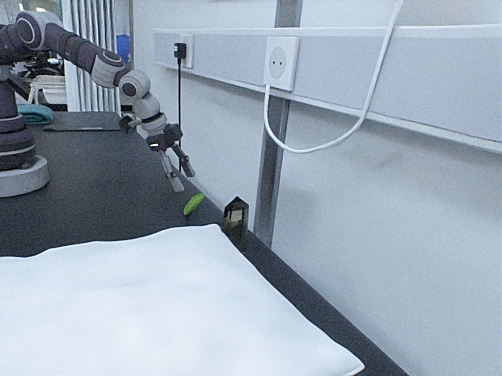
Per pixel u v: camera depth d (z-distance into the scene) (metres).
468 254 0.417
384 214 0.517
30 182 0.740
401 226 0.494
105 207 0.707
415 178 0.467
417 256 0.477
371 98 0.452
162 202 0.752
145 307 0.306
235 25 0.829
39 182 0.762
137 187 0.819
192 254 0.394
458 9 0.398
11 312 0.288
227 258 0.415
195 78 1.072
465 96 0.353
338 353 0.321
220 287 0.356
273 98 0.721
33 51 0.631
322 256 0.648
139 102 0.577
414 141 0.463
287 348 0.310
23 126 0.738
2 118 0.706
